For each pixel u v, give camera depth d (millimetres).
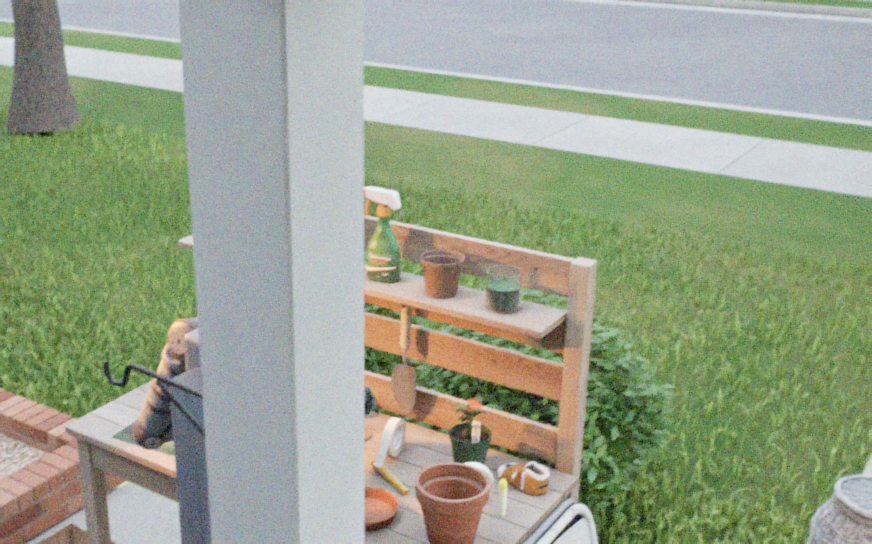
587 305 2440
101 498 2913
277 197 1138
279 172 1126
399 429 2691
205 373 1287
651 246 6586
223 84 1133
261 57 1093
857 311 5626
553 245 6657
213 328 1255
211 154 1173
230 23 1103
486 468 2466
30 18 9337
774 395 4852
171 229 6981
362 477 1377
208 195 1195
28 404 4445
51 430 4248
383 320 2801
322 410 1268
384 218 2600
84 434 2791
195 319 2335
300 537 1287
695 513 3949
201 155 1182
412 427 2808
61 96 9475
